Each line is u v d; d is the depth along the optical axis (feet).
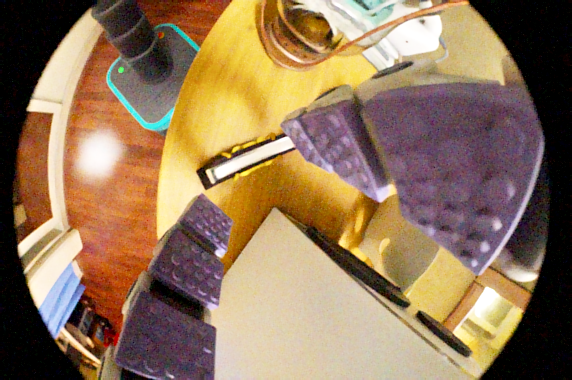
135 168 2.297
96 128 1.551
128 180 2.277
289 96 0.417
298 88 0.418
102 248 2.165
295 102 0.430
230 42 0.290
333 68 0.437
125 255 2.541
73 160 1.354
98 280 2.126
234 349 0.265
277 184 0.491
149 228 2.740
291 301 0.261
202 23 1.758
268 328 0.253
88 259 1.918
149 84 1.433
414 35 0.356
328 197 0.596
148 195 2.575
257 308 0.308
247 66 0.339
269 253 0.392
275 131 0.436
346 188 0.625
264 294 0.320
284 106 0.421
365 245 0.748
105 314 2.249
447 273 0.574
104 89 1.344
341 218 0.669
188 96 0.308
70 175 1.369
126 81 1.212
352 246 0.788
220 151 0.391
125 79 1.187
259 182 0.465
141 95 1.447
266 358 0.204
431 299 0.608
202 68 0.293
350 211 0.682
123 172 2.178
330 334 0.172
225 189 0.428
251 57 0.332
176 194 0.372
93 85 1.116
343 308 0.188
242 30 0.285
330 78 0.446
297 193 0.531
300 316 0.228
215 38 0.268
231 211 0.455
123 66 1.060
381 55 0.655
